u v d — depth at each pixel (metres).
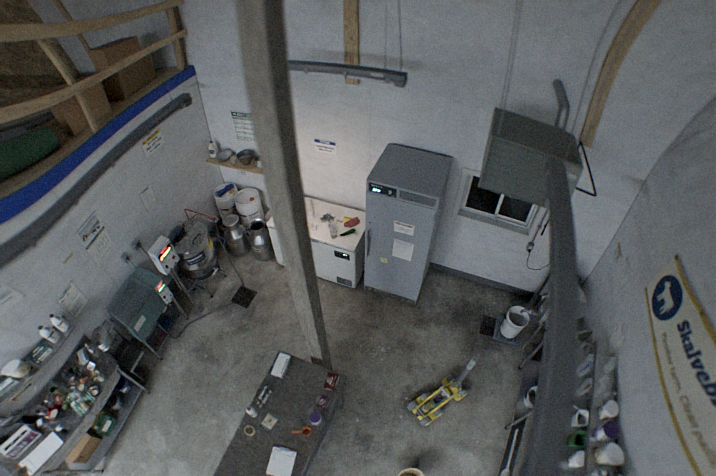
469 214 4.098
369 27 2.805
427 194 3.142
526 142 1.961
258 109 1.388
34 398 2.608
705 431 1.453
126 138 1.858
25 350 2.466
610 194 2.988
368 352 4.218
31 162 2.369
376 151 3.915
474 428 3.525
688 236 1.880
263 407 2.897
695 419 1.511
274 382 3.063
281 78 1.317
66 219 2.666
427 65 2.882
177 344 4.214
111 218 3.337
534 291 4.537
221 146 4.765
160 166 3.918
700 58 1.842
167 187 4.168
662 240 2.201
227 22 3.125
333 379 3.021
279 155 1.548
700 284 1.705
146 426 3.390
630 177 2.704
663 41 1.844
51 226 1.409
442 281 4.898
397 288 4.358
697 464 1.454
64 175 2.493
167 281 4.648
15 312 2.329
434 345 4.261
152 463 3.079
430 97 3.175
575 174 1.888
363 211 4.705
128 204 3.561
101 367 3.000
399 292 4.405
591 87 2.304
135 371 3.882
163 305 3.898
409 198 3.247
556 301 1.065
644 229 2.556
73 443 2.518
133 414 3.467
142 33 3.488
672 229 2.085
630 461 1.825
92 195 2.952
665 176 2.257
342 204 4.755
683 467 1.519
